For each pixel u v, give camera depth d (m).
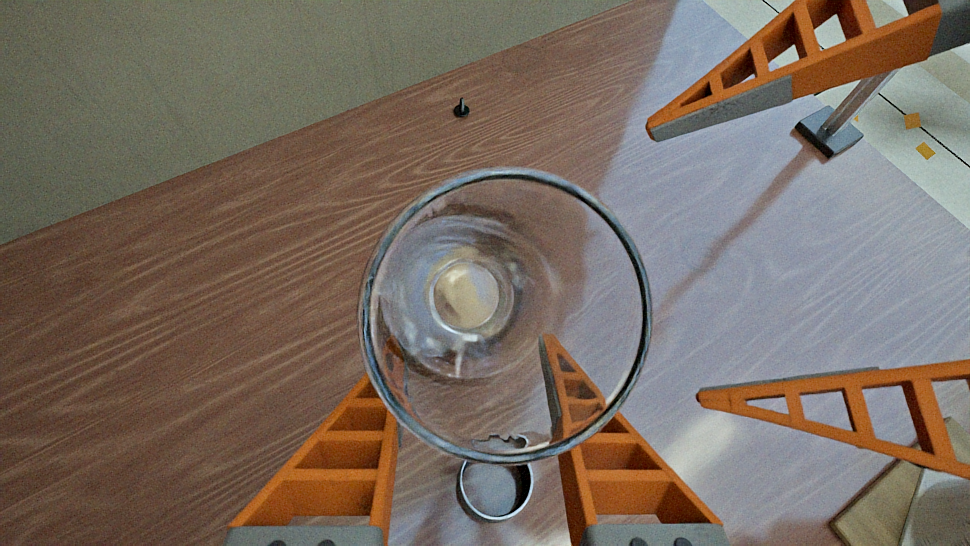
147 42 0.632
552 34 0.714
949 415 0.507
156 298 0.501
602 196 0.595
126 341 0.480
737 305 0.544
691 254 0.569
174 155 0.774
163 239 0.530
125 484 0.427
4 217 0.704
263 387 0.470
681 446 0.474
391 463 0.146
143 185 0.785
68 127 0.658
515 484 0.449
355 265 0.532
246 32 0.690
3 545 0.402
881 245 0.593
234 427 0.453
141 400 0.457
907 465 0.471
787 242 0.586
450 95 0.648
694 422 0.485
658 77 0.691
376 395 0.177
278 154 0.588
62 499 0.419
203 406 0.459
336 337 0.497
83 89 0.633
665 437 0.477
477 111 0.640
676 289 0.548
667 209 0.594
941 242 0.602
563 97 0.661
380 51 0.834
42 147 0.660
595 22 0.732
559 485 0.451
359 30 0.783
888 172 0.645
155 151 0.752
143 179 0.777
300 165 0.584
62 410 0.449
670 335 0.523
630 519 0.443
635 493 0.149
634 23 0.737
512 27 0.957
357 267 0.532
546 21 0.995
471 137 0.620
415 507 0.435
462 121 0.631
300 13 0.711
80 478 0.426
